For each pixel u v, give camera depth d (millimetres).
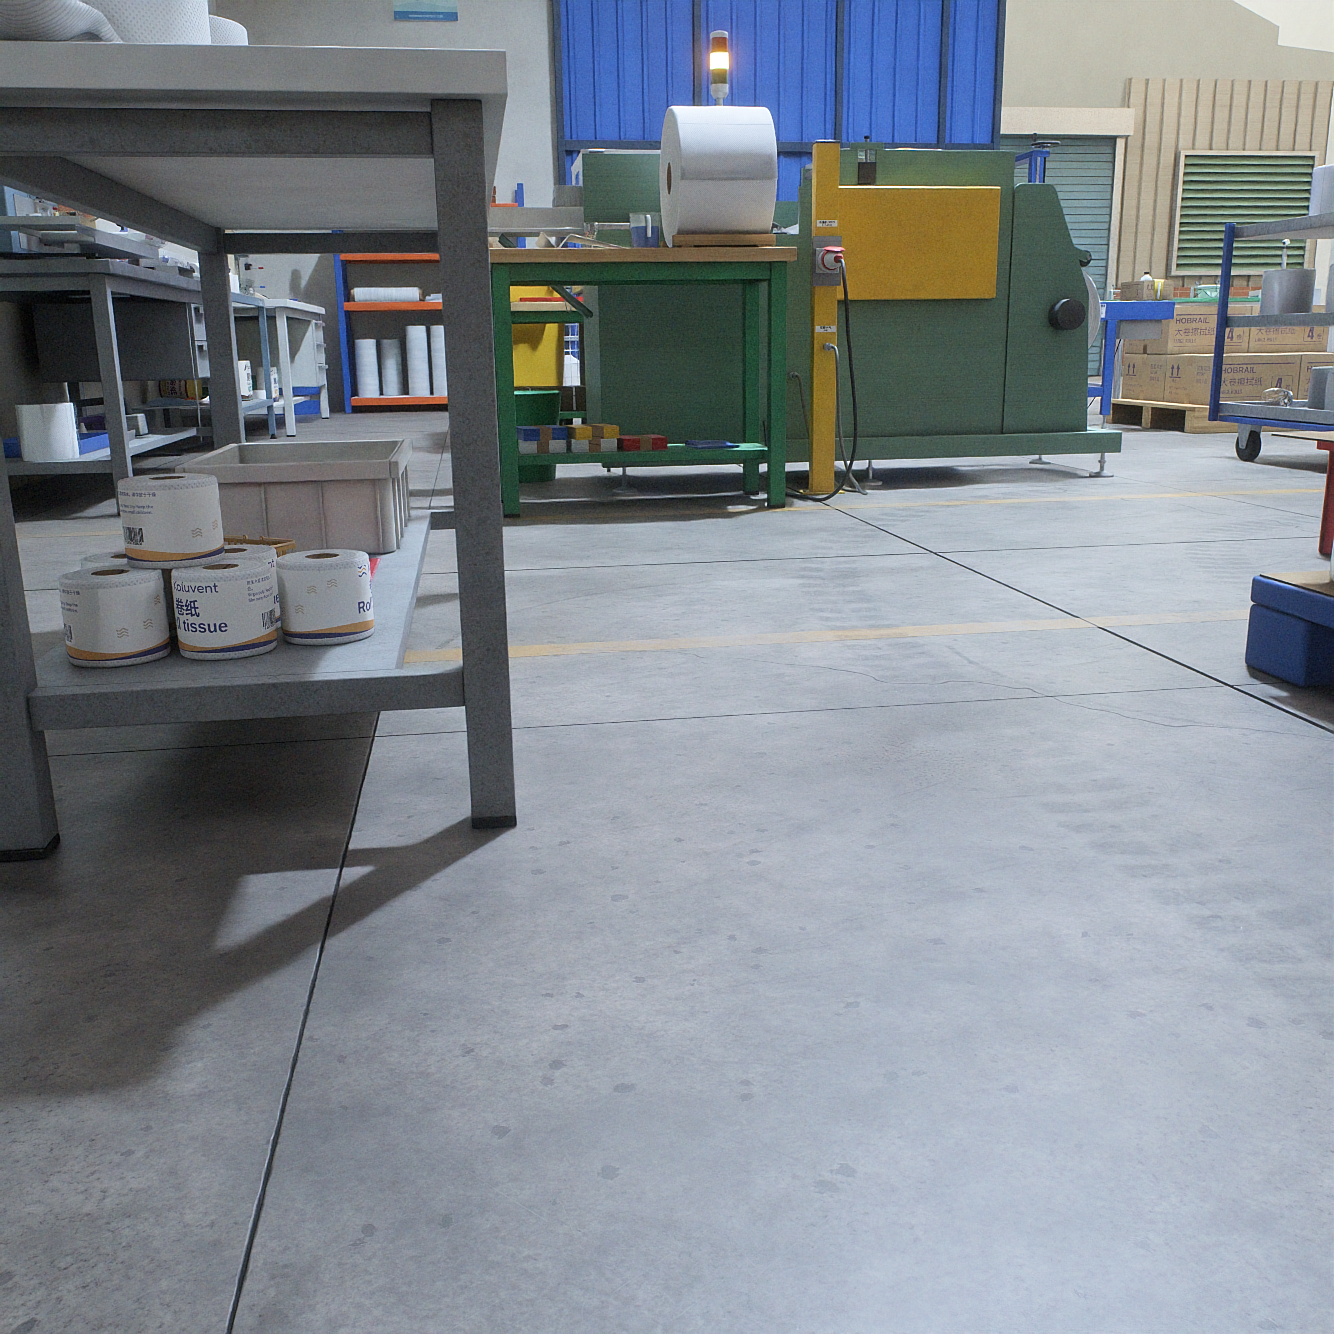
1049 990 1047
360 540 2152
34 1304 719
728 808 1464
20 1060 967
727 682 2003
